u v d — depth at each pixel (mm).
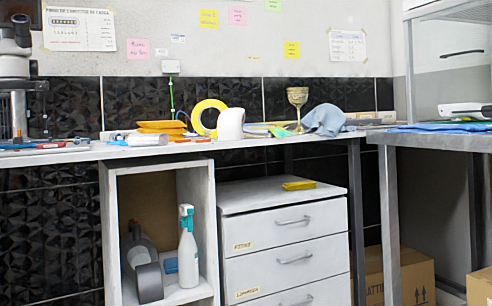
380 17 2179
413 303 1769
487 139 946
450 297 1925
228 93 1742
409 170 2135
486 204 1746
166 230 1498
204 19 1701
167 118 1615
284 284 1252
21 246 1371
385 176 1308
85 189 1468
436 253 1999
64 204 1436
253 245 1203
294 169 1898
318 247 1315
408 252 1912
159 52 1609
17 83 991
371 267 1752
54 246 1419
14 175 1364
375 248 1985
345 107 2050
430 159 2007
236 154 1757
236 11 1772
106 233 1185
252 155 1793
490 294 1377
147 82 1580
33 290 1387
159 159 1214
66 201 1438
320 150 1971
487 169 1734
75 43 1463
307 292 1293
